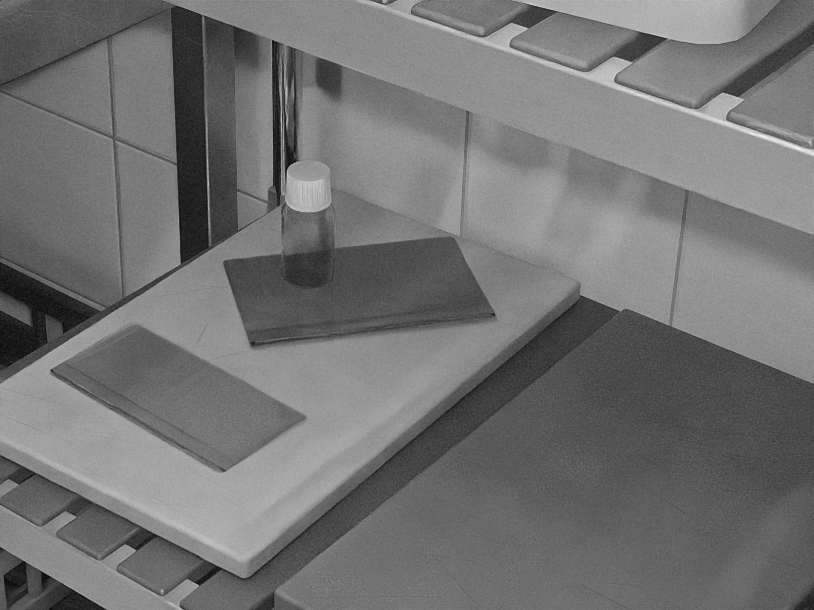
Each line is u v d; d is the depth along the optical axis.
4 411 1.263
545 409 1.283
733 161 0.758
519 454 1.240
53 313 1.832
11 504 1.211
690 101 0.761
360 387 1.298
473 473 1.222
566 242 1.509
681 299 1.463
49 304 1.829
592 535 1.173
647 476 1.225
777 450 1.252
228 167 1.635
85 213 1.874
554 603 1.120
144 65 1.728
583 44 0.801
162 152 1.764
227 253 1.441
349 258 1.440
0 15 1.311
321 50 0.870
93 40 1.395
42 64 1.360
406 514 1.185
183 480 1.207
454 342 1.348
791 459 1.245
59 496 1.218
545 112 0.806
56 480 1.223
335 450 1.238
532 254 1.537
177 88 1.594
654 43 0.828
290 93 1.515
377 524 1.176
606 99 0.783
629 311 1.389
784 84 0.774
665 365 1.332
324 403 1.282
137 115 1.763
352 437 1.250
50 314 1.835
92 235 1.882
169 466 1.219
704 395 1.303
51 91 1.826
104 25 1.399
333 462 1.227
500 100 0.818
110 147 1.807
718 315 1.448
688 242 1.436
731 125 0.752
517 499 1.201
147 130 1.764
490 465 1.230
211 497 1.193
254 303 1.383
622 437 1.259
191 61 1.569
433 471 1.222
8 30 1.321
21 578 1.759
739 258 1.413
